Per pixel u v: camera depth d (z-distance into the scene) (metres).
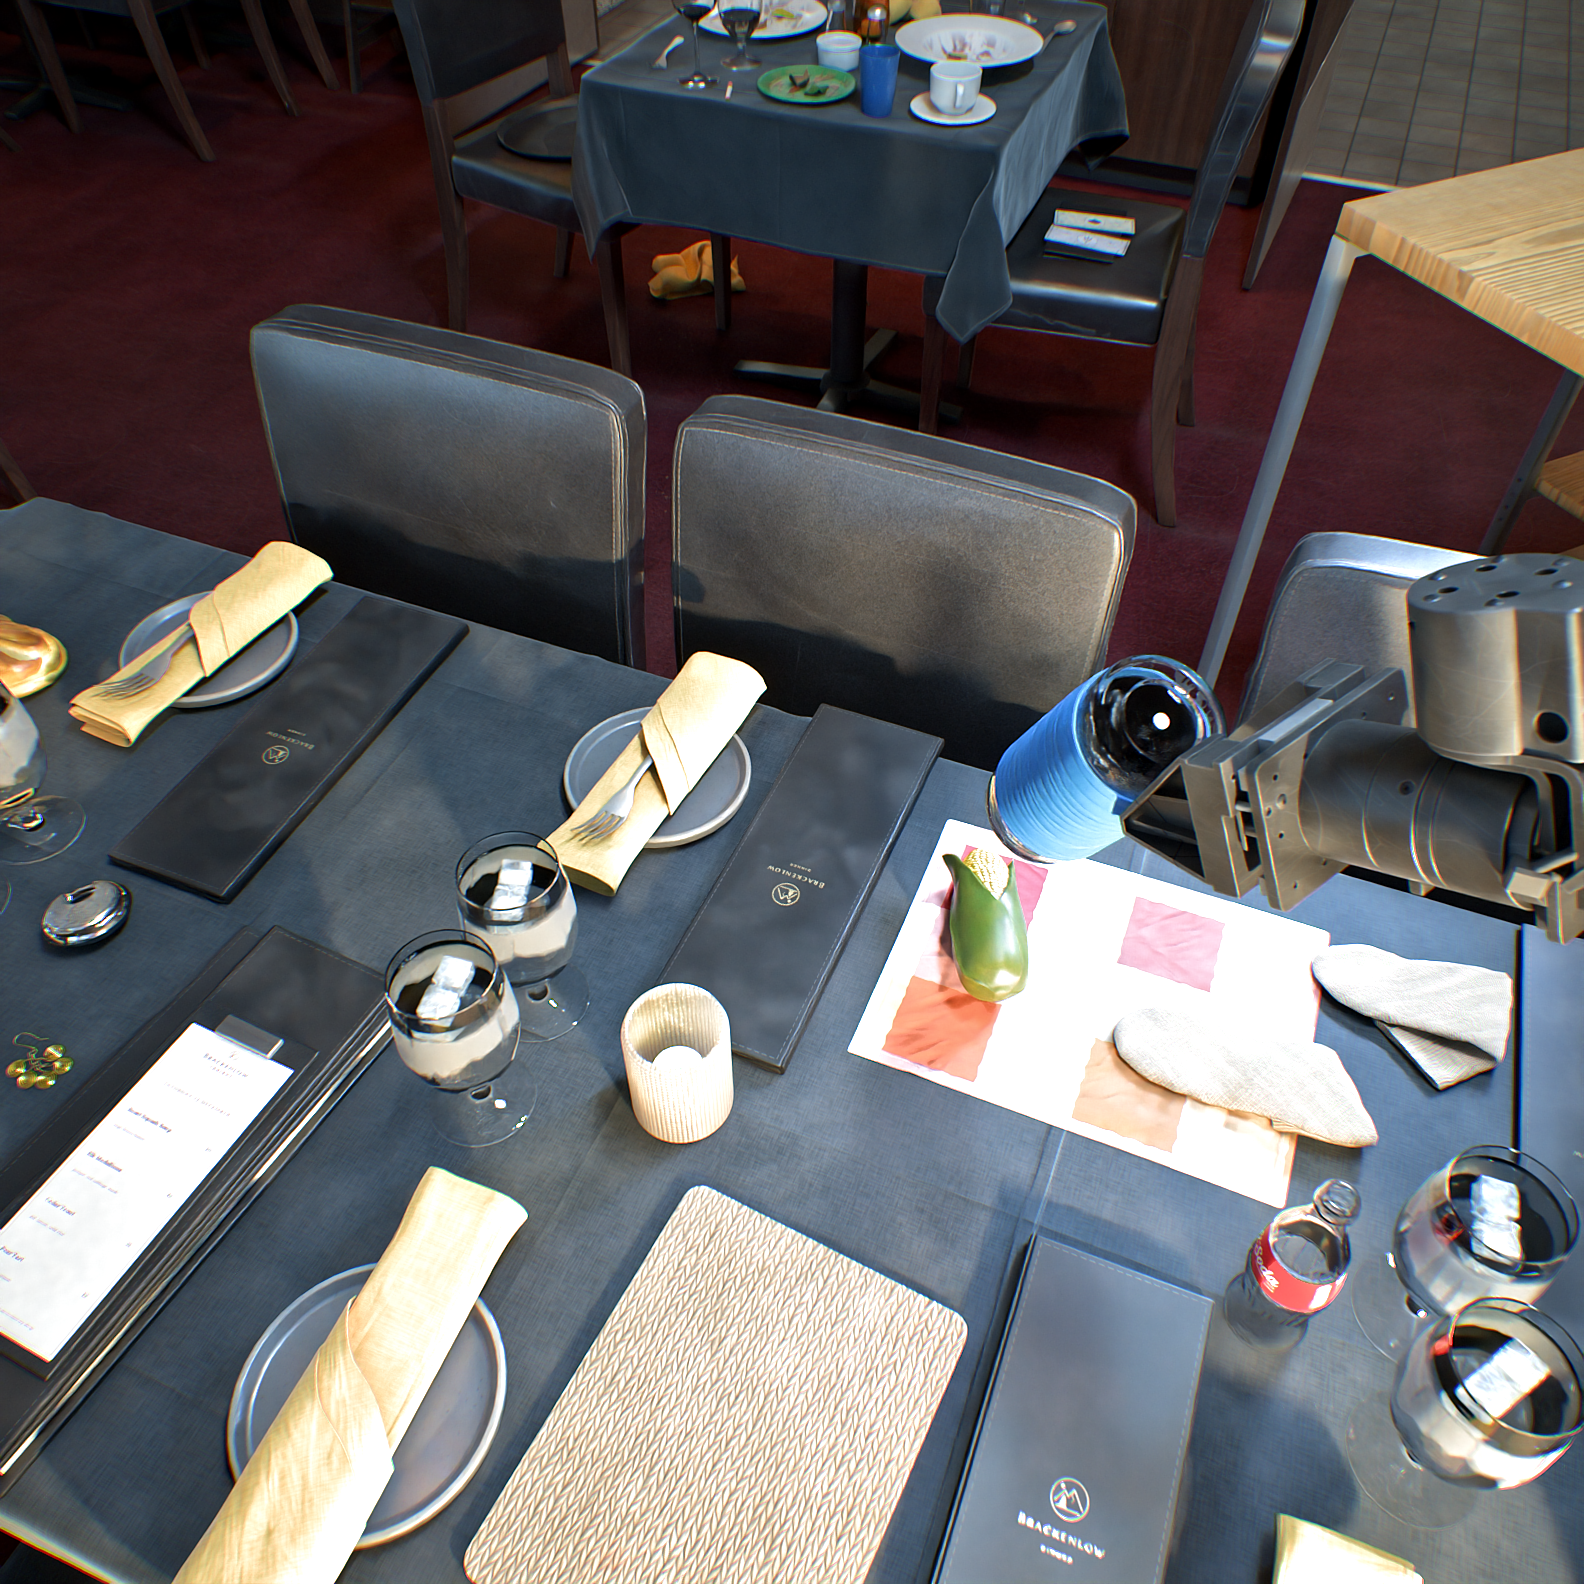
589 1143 0.928
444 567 1.467
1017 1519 0.754
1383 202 1.465
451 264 3.036
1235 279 3.455
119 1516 0.764
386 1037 0.980
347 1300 0.839
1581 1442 0.796
